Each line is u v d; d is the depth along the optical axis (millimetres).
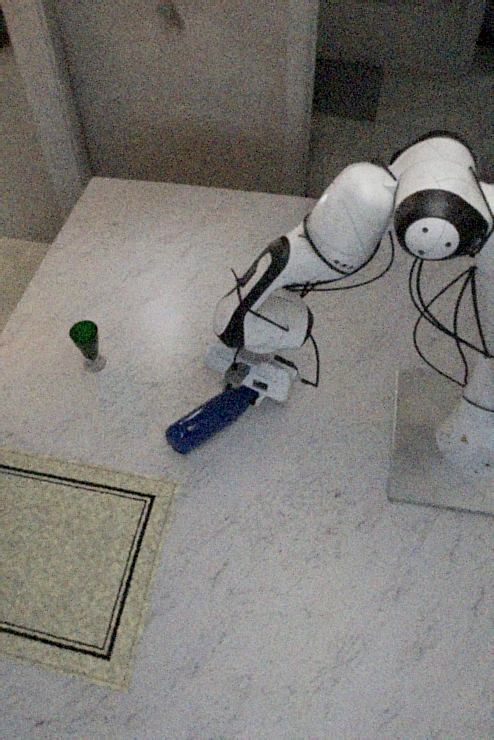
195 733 945
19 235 2731
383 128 3241
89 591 1085
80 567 1113
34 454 1259
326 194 844
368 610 1057
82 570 1109
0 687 990
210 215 1710
